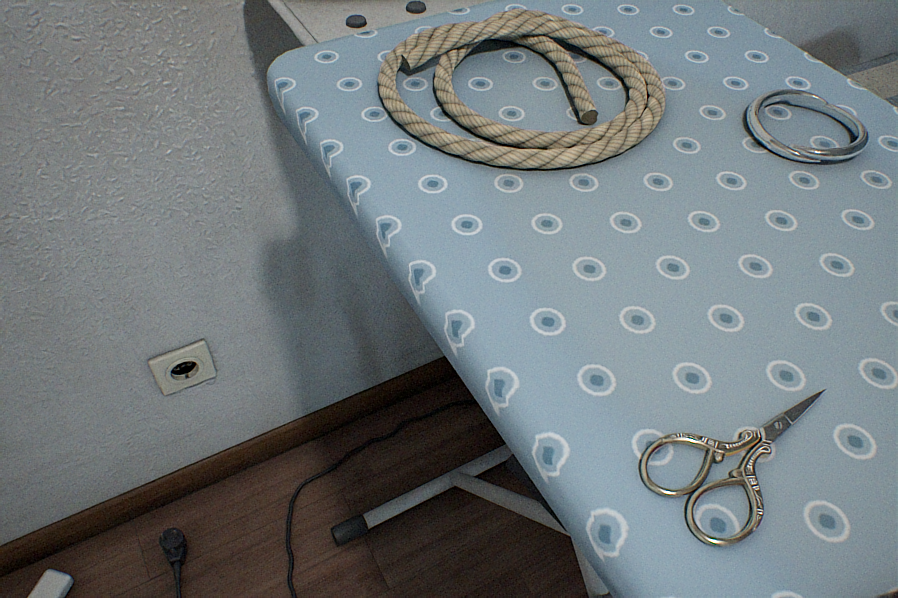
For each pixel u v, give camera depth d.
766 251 0.400
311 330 1.140
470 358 0.353
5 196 0.759
